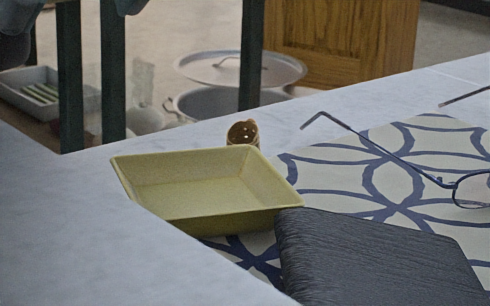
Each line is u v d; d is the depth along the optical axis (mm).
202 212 488
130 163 518
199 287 210
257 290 209
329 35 3305
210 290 209
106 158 569
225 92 3239
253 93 2416
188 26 4505
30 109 2860
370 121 652
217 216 454
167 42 4217
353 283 397
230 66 2996
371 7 3198
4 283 208
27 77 3125
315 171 562
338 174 559
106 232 233
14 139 289
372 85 730
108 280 211
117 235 232
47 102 2948
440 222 502
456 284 422
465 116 670
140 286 209
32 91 3075
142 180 518
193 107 3189
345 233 443
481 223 503
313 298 378
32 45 3334
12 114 2873
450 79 754
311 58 3363
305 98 694
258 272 443
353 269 409
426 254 445
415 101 697
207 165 531
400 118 660
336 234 439
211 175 530
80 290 206
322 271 401
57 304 200
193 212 488
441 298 404
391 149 601
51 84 3144
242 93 2424
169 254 223
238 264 450
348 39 3277
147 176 519
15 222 236
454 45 4373
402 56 3425
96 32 4330
